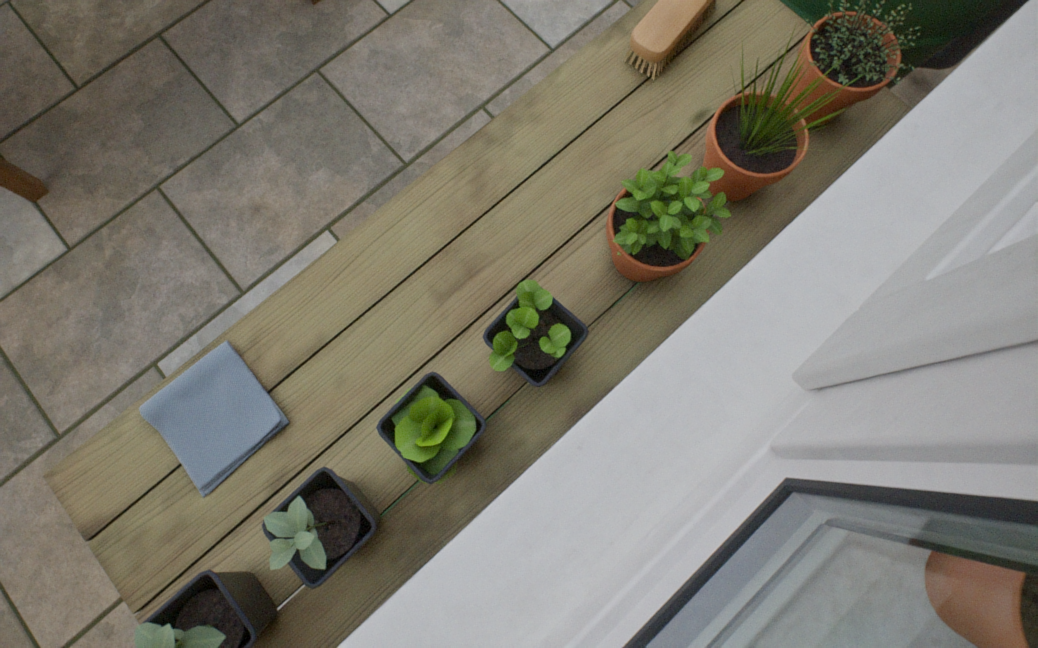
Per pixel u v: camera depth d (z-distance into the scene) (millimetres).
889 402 252
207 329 1556
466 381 689
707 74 791
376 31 1791
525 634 362
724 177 677
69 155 1695
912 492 219
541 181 754
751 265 435
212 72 1761
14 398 1515
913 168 447
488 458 666
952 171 442
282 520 528
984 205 338
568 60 800
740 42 804
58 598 1391
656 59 757
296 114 1719
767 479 331
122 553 645
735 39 805
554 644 331
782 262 433
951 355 233
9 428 1495
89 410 1506
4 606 1388
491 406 681
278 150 1690
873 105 776
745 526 316
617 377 688
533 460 665
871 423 249
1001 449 174
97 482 665
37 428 1495
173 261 1607
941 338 231
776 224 734
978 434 181
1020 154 374
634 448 396
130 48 1787
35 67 1773
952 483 200
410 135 1698
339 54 1777
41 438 1488
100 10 1825
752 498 327
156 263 1607
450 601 375
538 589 370
